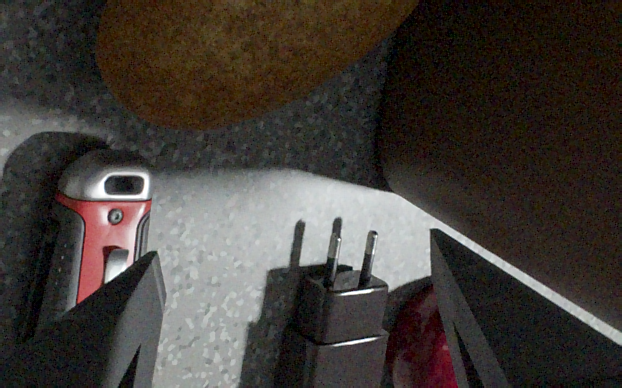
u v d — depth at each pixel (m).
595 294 0.323
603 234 0.316
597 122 0.318
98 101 0.332
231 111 0.291
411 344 0.434
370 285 0.404
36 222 0.332
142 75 0.285
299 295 0.408
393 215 0.425
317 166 0.393
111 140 0.339
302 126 0.383
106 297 0.178
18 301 0.337
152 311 0.191
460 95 0.365
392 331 0.443
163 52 0.281
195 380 0.390
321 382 0.399
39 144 0.324
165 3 0.280
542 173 0.335
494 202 0.352
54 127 0.326
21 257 0.332
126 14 0.286
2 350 0.339
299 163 0.388
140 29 0.283
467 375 0.174
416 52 0.383
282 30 0.281
